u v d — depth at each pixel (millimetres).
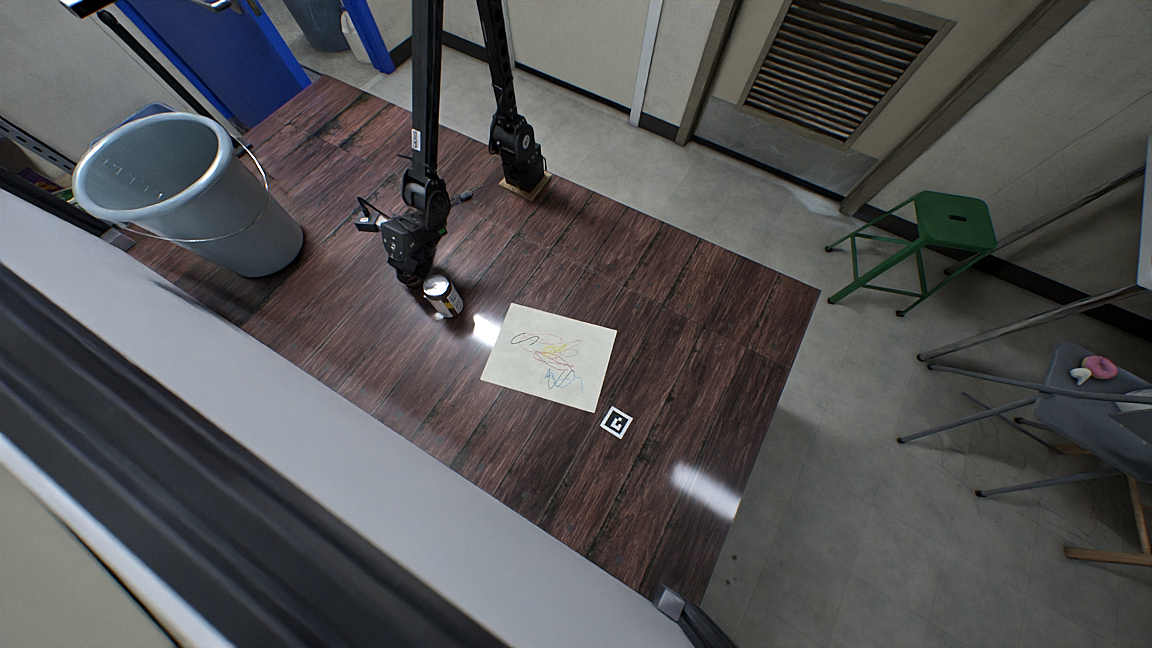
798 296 842
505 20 2178
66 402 159
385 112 1087
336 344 804
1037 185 1447
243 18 1042
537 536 585
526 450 716
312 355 794
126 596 294
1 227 460
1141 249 1002
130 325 393
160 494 153
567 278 864
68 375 163
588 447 717
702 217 1956
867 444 1505
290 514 153
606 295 846
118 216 604
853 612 1287
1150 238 997
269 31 1055
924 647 1249
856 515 1405
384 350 798
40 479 147
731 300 839
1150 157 1125
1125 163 1275
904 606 1293
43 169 1450
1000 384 1597
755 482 1452
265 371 563
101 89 1468
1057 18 1107
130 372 191
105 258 673
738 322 818
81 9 698
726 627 1273
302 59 2491
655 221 927
